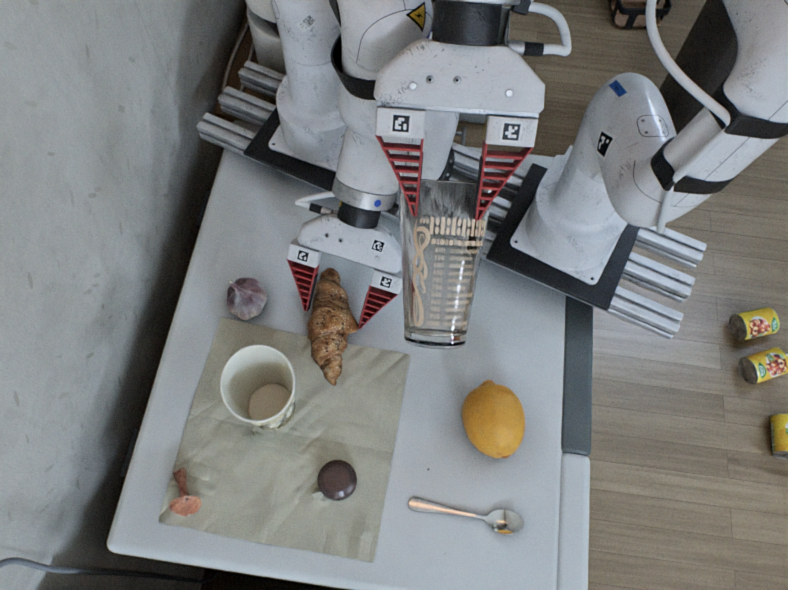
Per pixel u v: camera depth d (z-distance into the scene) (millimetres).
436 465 820
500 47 498
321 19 753
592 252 848
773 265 1948
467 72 504
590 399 859
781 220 2013
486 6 478
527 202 938
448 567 771
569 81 2233
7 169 637
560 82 2230
